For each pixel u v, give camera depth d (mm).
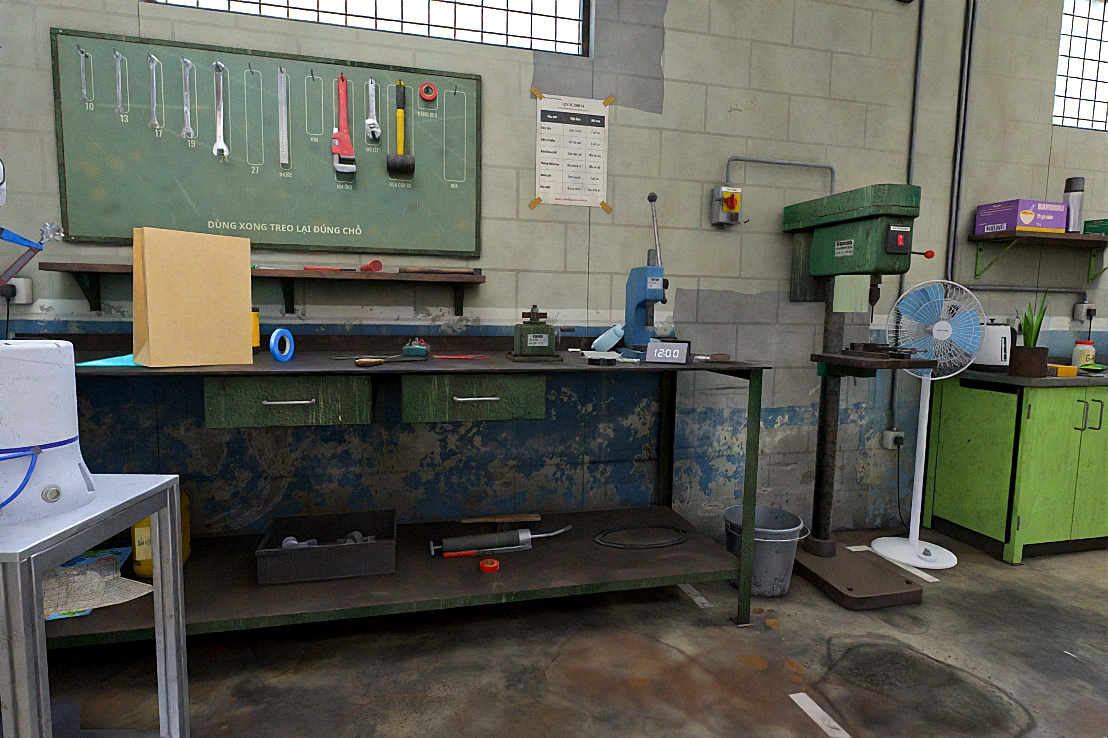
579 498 2610
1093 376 2624
